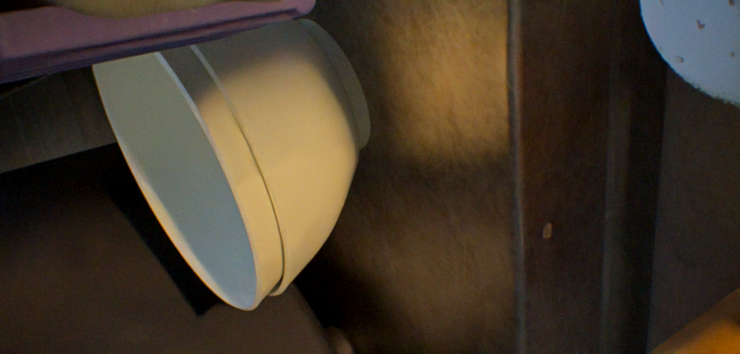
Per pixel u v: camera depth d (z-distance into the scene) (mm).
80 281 487
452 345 446
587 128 354
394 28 366
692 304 390
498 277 386
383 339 510
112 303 483
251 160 357
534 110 333
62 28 86
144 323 481
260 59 367
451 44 341
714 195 353
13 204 529
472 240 389
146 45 94
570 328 409
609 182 398
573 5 320
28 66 85
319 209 382
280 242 375
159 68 441
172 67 353
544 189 356
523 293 380
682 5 225
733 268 362
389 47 375
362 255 483
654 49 349
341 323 549
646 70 356
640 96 365
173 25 94
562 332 407
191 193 458
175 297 493
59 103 830
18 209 525
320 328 513
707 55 224
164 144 457
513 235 364
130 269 496
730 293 348
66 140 850
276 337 499
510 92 326
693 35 225
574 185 365
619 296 431
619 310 435
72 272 490
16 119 816
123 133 453
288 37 385
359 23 385
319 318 575
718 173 347
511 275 377
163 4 93
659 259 394
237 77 359
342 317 544
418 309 459
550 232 370
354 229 477
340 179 390
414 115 383
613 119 380
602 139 362
